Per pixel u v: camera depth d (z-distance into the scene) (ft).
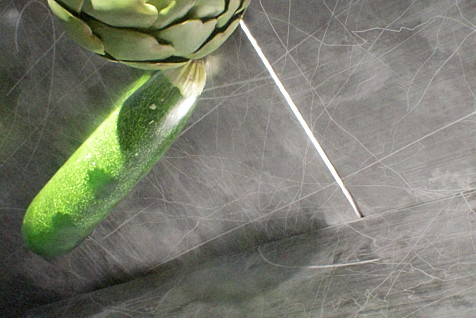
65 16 0.856
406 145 1.156
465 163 1.141
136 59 0.865
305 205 1.321
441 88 1.067
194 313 1.355
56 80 1.323
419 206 1.208
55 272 1.760
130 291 1.617
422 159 1.164
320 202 1.303
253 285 1.311
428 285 1.024
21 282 1.842
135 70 1.242
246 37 1.120
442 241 1.091
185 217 1.459
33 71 1.327
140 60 0.894
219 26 0.867
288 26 1.082
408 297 1.027
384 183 1.223
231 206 1.391
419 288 1.030
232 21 0.872
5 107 1.419
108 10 0.788
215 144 1.295
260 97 1.189
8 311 1.964
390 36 1.038
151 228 1.521
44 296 1.851
